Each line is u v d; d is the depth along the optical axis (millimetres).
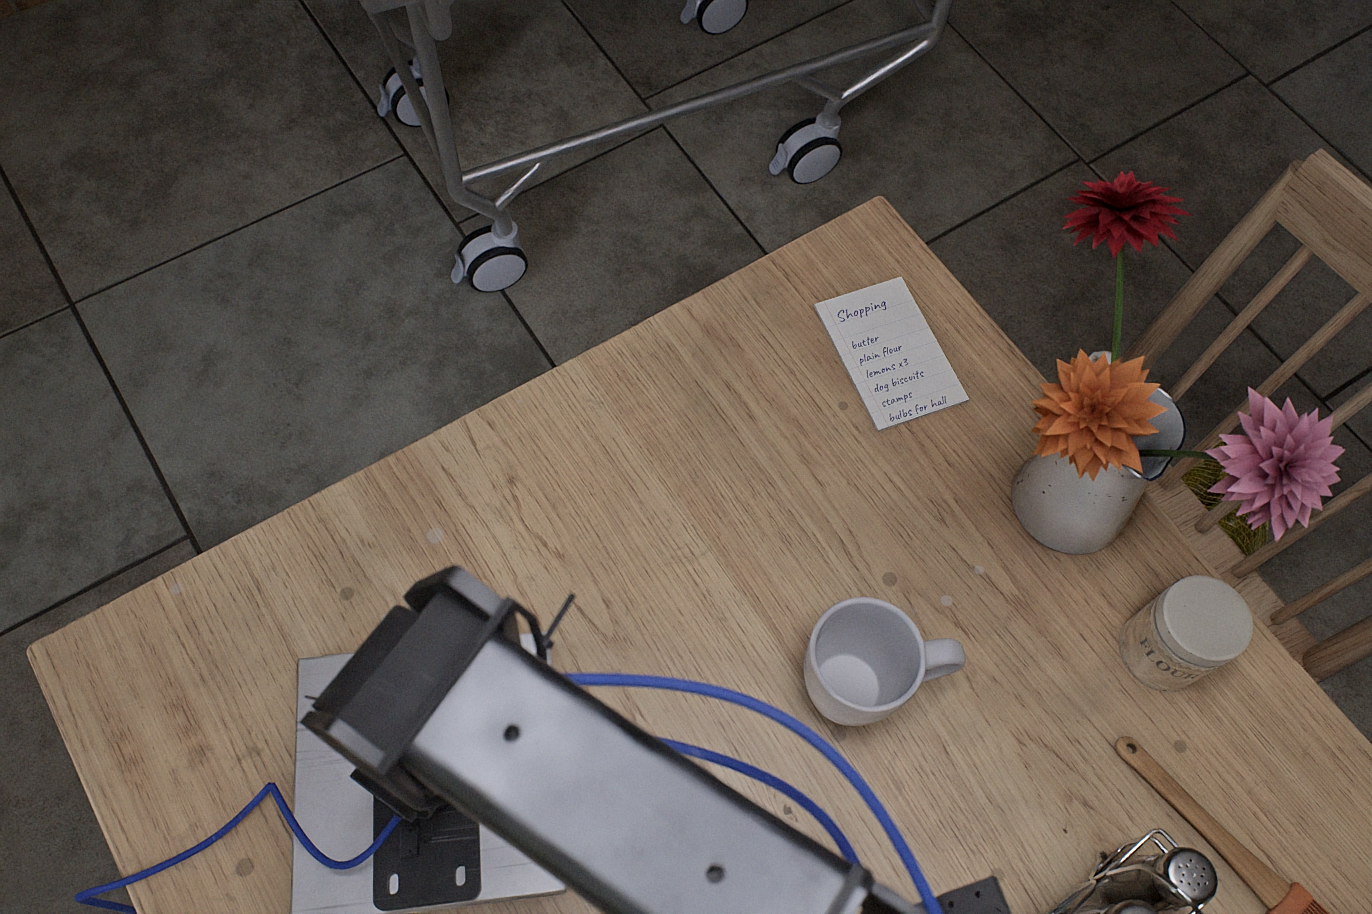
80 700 905
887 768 905
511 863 852
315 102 2157
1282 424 721
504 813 421
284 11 2250
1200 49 2295
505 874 848
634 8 2289
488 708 437
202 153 2096
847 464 1017
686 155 2144
